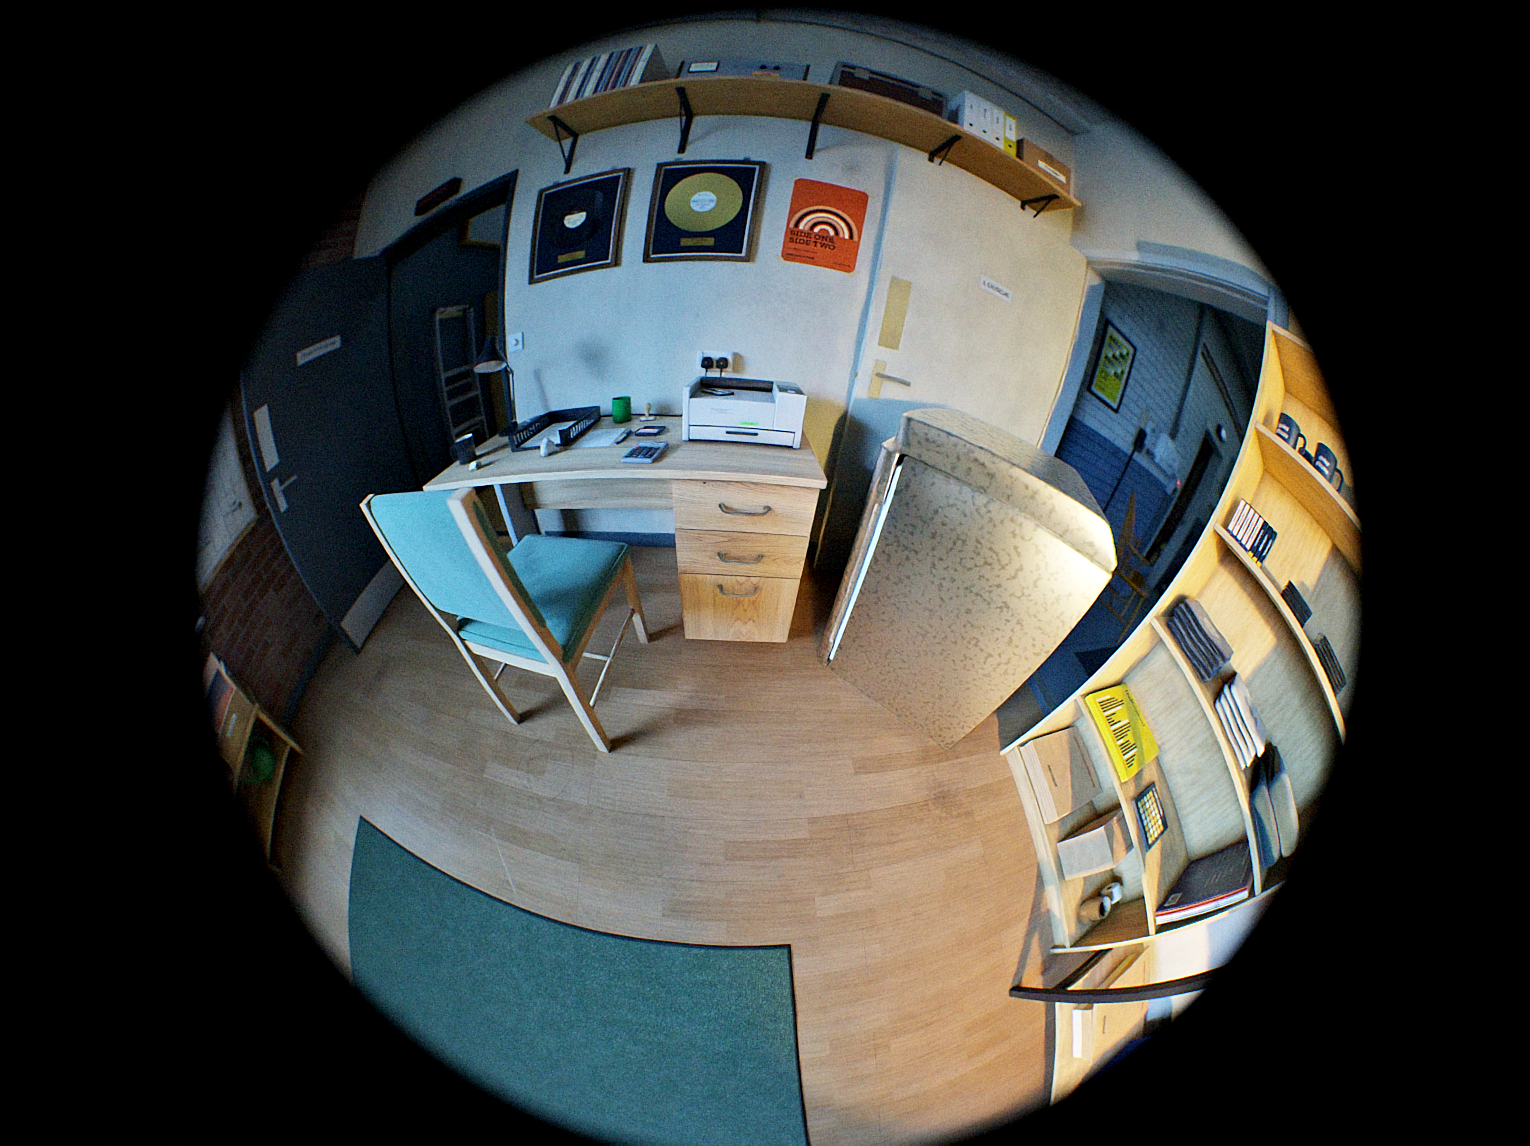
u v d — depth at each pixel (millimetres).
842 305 1024
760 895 678
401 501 316
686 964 479
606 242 716
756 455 957
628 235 722
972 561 718
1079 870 523
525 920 435
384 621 1000
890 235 703
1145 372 984
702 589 1133
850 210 715
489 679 775
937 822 869
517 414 1160
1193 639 386
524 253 634
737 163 533
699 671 1235
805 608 1562
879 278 834
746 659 1308
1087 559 516
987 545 675
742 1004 398
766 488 899
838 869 754
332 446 470
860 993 433
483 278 1132
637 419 1187
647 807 829
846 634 1119
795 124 386
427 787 599
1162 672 613
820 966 512
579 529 1650
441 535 361
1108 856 445
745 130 406
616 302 925
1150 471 1499
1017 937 491
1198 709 426
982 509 647
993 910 597
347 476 634
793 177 604
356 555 790
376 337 472
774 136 439
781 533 1003
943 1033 258
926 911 634
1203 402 914
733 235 787
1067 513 523
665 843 757
